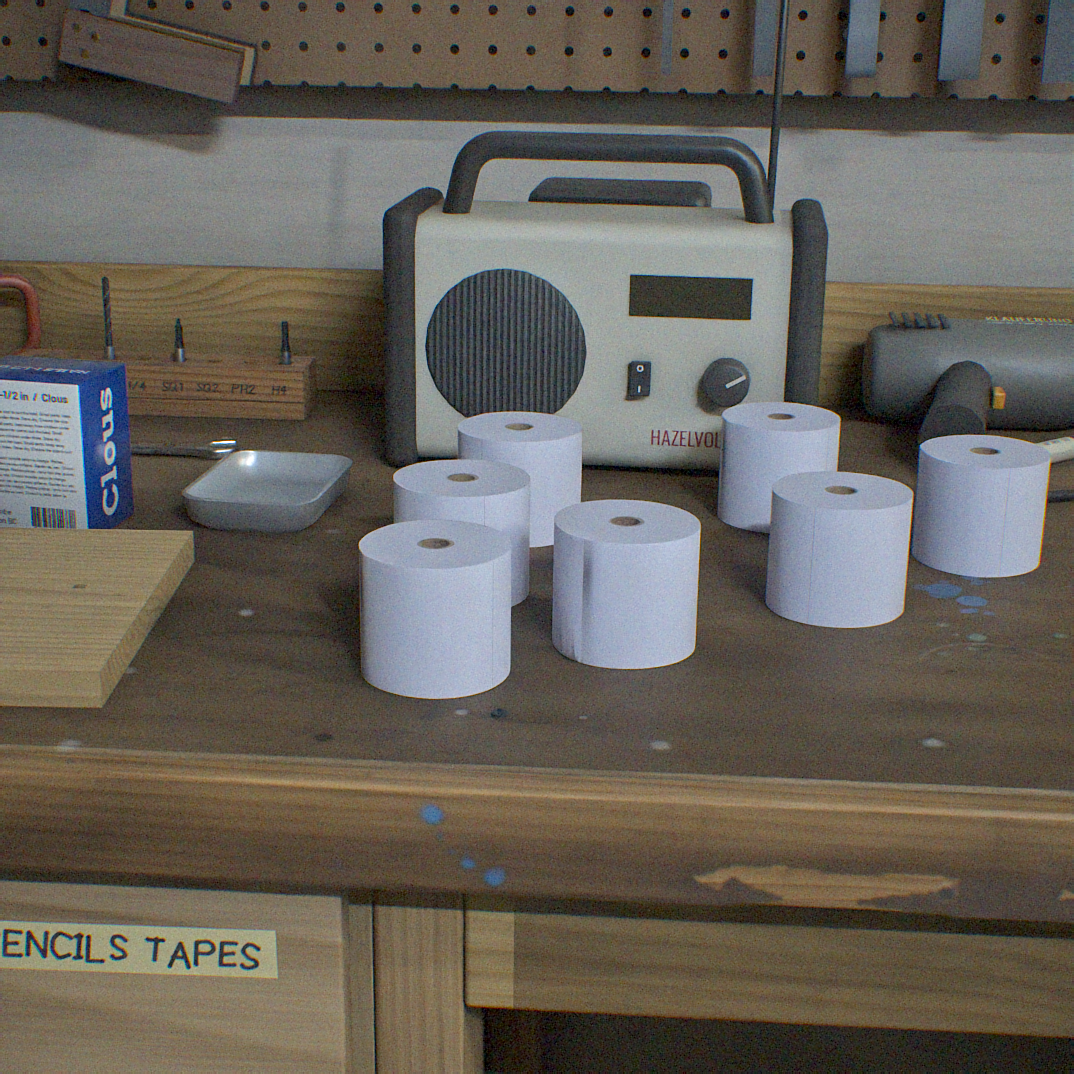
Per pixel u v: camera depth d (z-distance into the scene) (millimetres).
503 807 649
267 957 710
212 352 1239
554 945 721
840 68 1151
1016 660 775
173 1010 722
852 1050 1434
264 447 1096
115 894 707
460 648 720
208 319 1231
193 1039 725
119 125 1240
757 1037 1436
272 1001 717
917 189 1216
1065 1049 1420
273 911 704
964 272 1232
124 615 768
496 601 726
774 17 1109
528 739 689
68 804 661
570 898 659
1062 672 763
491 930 722
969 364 1122
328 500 956
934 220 1222
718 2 1143
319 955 709
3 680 709
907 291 1192
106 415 915
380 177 1239
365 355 1232
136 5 1169
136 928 710
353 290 1218
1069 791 653
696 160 1004
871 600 808
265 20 1166
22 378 893
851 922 709
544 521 913
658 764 669
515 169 1231
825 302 1198
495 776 658
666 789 650
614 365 1022
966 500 871
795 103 1204
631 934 717
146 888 705
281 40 1170
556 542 767
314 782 653
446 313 1021
